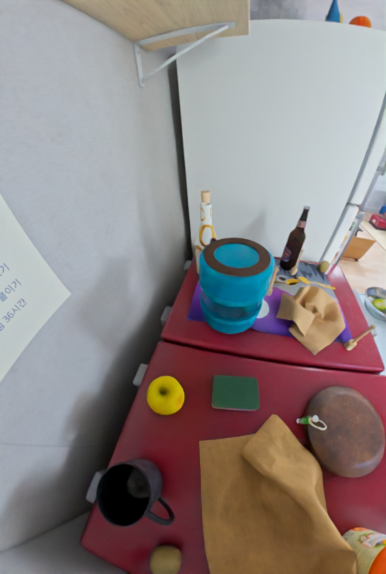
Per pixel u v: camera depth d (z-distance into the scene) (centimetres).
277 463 21.9
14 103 12.9
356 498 18.3
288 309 44.7
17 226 17.8
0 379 16.9
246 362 39.6
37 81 14.0
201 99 43.6
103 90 24.1
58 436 25.7
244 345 42.8
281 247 75.1
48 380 24.5
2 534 11.8
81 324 31.4
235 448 27.0
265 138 47.7
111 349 41.7
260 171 55.6
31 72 12.8
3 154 14.0
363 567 8.6
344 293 52.1
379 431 22.8
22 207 18.0
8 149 14.4
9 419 17.6
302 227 49.6
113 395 43.8
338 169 47.4
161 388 31.4
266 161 52.8
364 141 39.0
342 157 44.5
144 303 56.7
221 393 32.4
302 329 41.0
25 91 13.3
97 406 37.2
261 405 32.6
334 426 25.3
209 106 44.6
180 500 22.0
